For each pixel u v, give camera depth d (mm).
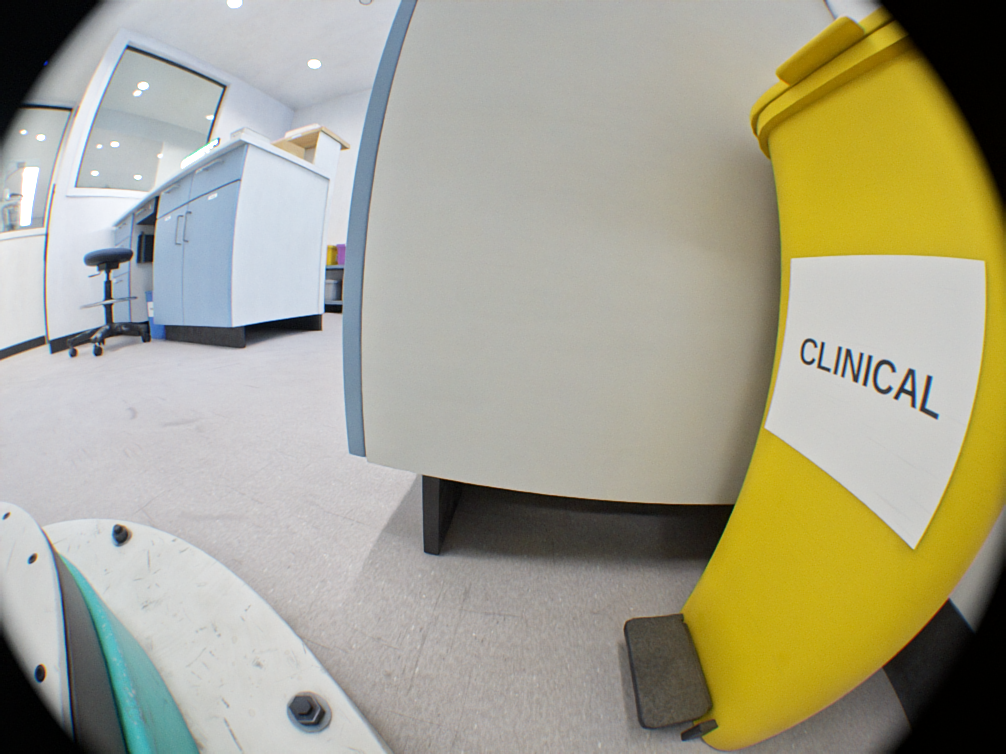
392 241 192
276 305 1179
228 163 732
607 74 135
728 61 103
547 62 138
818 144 59
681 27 101
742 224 152
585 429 211
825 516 75
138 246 972
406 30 137
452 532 307
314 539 259
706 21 89
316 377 764
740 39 87
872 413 57
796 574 81
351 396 232
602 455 214
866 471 56
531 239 181
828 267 79
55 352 588
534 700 137
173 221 831
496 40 135
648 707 97
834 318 80
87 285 797
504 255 186
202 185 768
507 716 125
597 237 174
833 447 78
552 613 215
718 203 151
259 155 798
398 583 232
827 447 82
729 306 171
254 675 87
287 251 1166
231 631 107
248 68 1250
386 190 182
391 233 191
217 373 695
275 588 189
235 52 953
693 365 187
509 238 182
